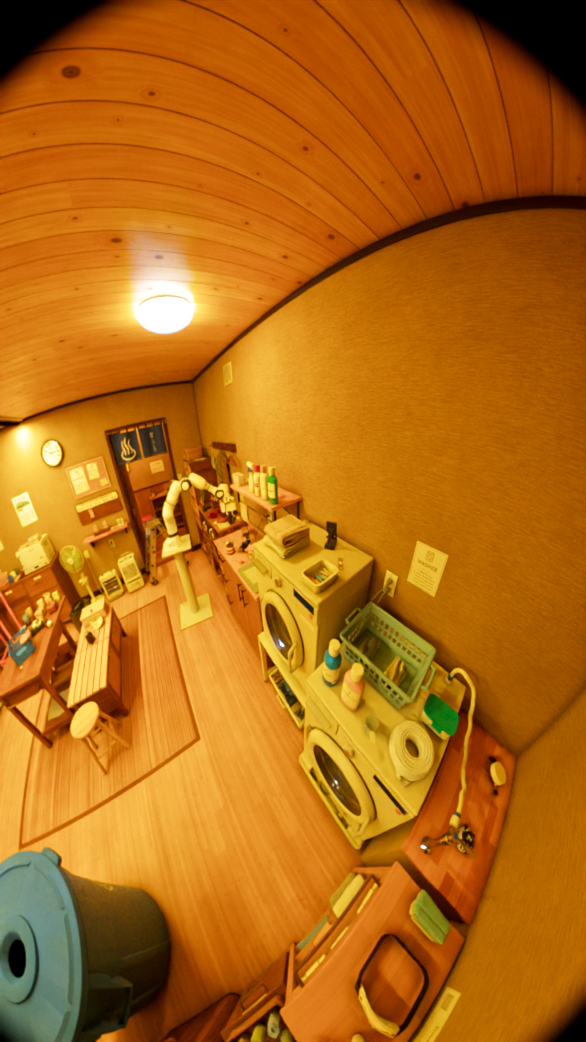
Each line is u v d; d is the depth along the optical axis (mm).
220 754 1449
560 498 392
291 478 1556
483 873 376
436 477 731
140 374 2005
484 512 611
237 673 1994
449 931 268
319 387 1085
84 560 2726
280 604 1130
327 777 1008
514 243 265
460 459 637
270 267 767
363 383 868
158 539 4454
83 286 537
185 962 537
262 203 436
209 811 1161
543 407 374
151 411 2741
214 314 1144
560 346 281
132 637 2350
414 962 262
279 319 1153
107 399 2315
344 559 1100
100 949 280
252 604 1721
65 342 841
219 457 2574
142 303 815
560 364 298
